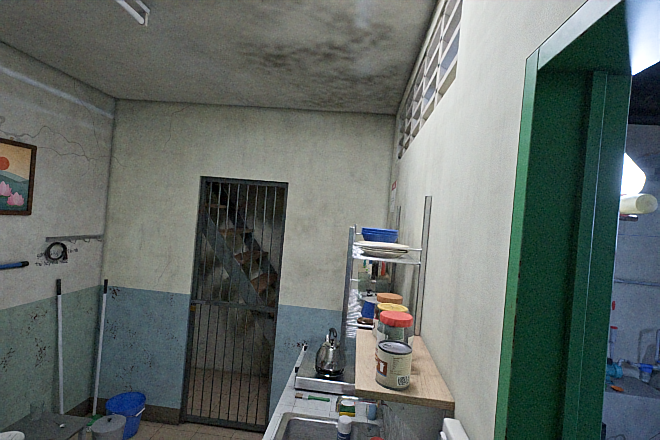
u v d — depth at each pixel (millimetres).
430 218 1056
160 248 2858
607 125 450
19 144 2117
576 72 450
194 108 2837
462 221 727
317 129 2740
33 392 2380
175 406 2837
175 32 1693
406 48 1654
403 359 702
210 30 1644
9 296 2155
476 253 626
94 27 1717
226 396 3328
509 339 470
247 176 2792
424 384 737
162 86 2493
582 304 440
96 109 2707
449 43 1049
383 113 2673
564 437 441
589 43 381
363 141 2705
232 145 2805
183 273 2838
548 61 431
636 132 3605
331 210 2726
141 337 2869
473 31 769
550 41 430
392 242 1455
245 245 3817
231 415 3031
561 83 455
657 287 3422
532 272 457
